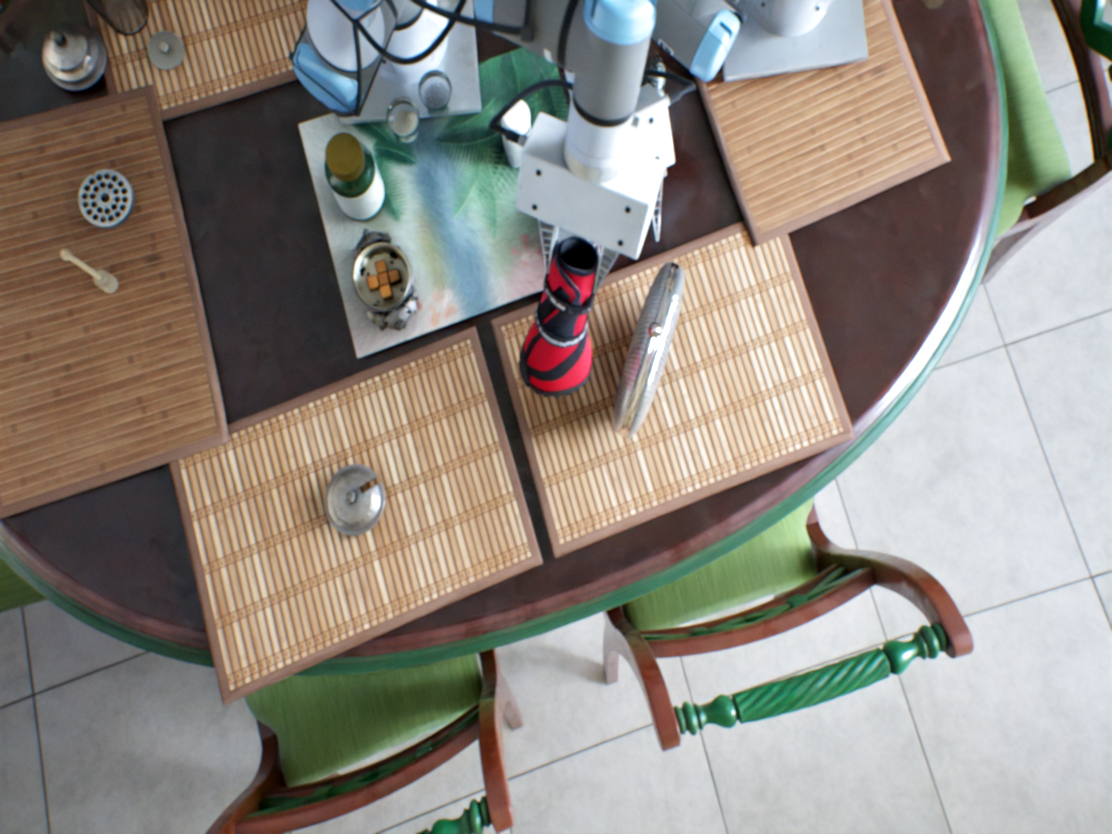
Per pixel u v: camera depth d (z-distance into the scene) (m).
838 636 1.930
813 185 1.278
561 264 0.971
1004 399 2.017
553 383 1.070
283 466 1.207
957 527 1.971
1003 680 1.922
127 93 1.283
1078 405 2.016
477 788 1.872
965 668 1.925
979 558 1.961
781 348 1.241
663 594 1.479
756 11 1.287
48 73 1.285
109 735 1.884
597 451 1.215
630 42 0.756
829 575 1.399
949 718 1.908
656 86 1.191
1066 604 1.949
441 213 1.262
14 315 1.235
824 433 1.223
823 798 1.879
